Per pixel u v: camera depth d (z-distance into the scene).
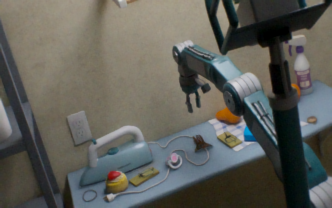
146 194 1.768
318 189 1.285
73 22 1.857
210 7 1.047
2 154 1.568
